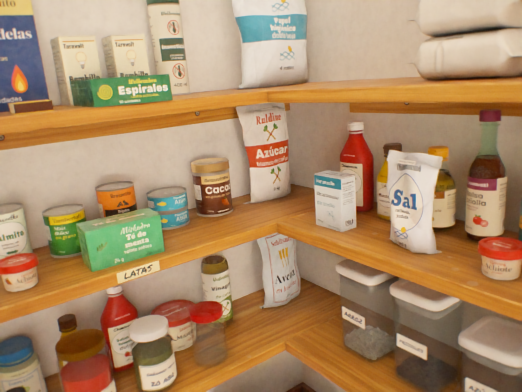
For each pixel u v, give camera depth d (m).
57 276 0.786
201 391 0.931
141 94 0.753
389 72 0.963
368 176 0.971
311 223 0.947
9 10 0.777
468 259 0.725
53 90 0.909
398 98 0.664
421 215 0.741
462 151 0.872
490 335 0.754
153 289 1.108
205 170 1.015
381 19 0.952
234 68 1.137
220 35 1.100
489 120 0.736
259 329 1.100
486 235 0.771
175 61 0.949
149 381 0.893
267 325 1.115
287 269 1.180
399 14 0.917
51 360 0.994
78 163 0.959
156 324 0.903
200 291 1.188
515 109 0.758
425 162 0.737
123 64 0.887
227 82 1.132
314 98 0.799
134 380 0.954
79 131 0.927
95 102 0.716
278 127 1.104
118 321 0.959
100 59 0.951
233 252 1.228
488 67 0.610
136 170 1.033
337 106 1.098
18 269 0.725
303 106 1.193
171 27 0.932
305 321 1.119
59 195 0.948
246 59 1.014
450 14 0.635
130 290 1.074
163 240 0.854
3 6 0.771
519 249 0.635
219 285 1.085
